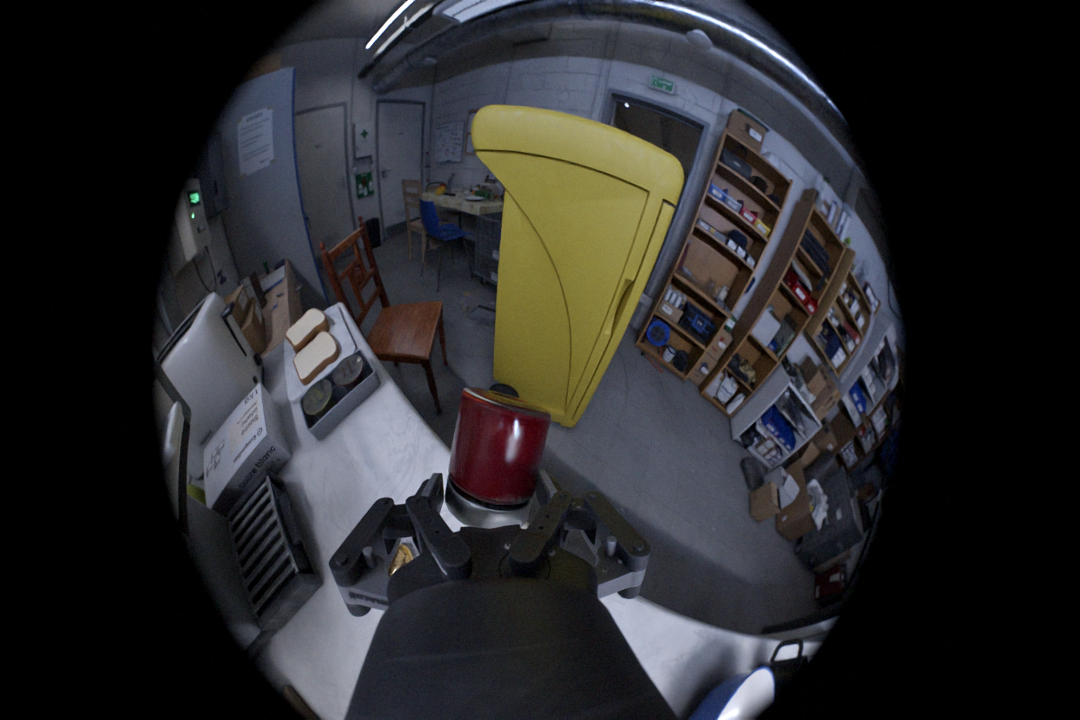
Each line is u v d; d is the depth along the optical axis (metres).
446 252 2.669
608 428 1.350
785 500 0.798
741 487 1.115
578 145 0.439
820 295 0.578
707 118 0.778
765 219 0.844
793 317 0.928
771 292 0.946
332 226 1.908
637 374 1.758
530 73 1.295
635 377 1.727
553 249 0.671
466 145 2.190
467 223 2.932
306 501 0.146
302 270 0.759
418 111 1.927
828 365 0.667
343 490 0.177
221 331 0.089
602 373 0.965
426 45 0.712
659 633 0.125
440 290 2.027
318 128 0.958
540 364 1.043
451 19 0.448
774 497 0.787
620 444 1.284
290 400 0.205
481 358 1.543
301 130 0.778
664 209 0.491
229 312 0.101
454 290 2.064
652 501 1.047
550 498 0.122
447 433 1.133
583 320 0.825
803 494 0.659
